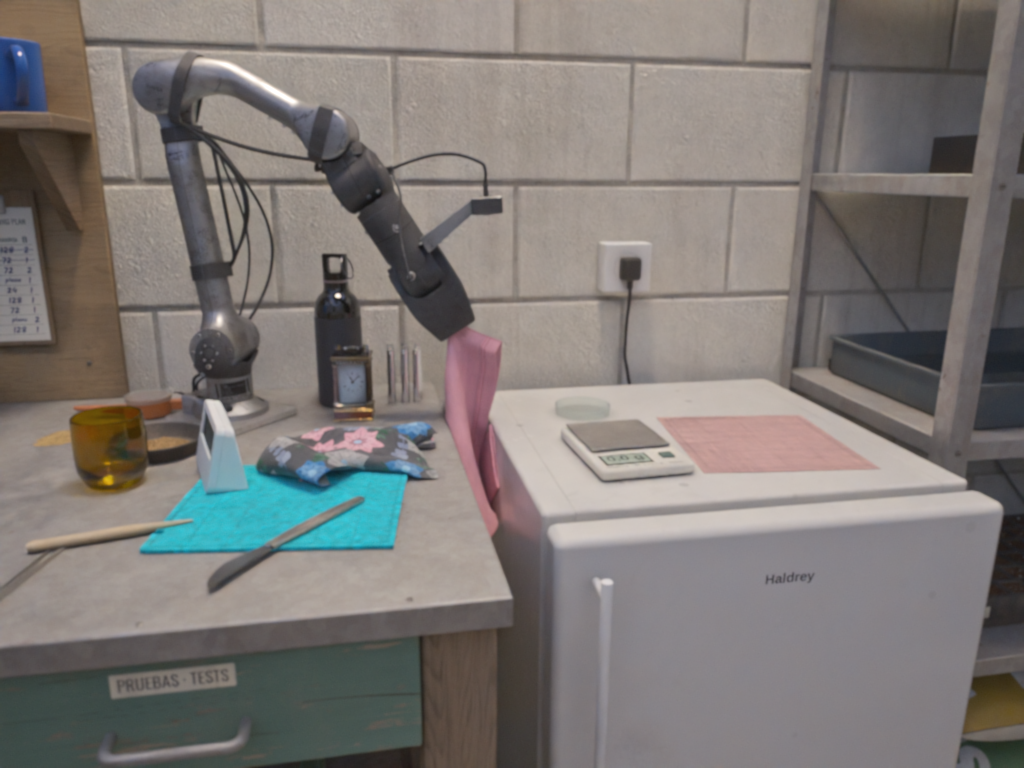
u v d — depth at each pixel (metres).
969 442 1.094
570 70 1.307
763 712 0.939
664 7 1.310
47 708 0.652
